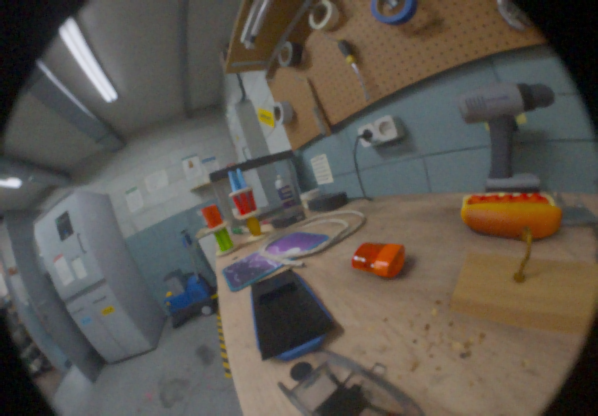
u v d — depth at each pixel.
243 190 0.481
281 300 0.186
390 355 0.090
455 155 0.297
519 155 0.159
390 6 0.170
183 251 1.924
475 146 0.244
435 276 0.141
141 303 1.386
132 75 0.707
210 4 0.461
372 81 0.361
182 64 0.864
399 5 0.155
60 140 0.569
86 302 0.808
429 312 0.108
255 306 0.188
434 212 0.278
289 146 0.928
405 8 0.134
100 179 1.303
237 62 0.625
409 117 0.354
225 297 0.245
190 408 0.589
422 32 0.174
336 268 0.233
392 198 0.473
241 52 0.560
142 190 1.626
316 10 0.292
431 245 0.191
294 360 0.114
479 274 0.093
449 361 0.063
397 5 0.158
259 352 0.130
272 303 0.185
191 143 1.860
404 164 0.436
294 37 0.459
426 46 0.193
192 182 1.924
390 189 0.516
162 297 1.789
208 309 1.652
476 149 0.247
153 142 1.619
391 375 0.076
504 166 0.157
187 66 0.927
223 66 1.100
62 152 0.699
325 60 0.434
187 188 1.902
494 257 0.096
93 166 1.219
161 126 1.635
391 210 0.378
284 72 0.625
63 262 0.684
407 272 0.167
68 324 0.628
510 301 0.056
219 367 0.954
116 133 1.234
